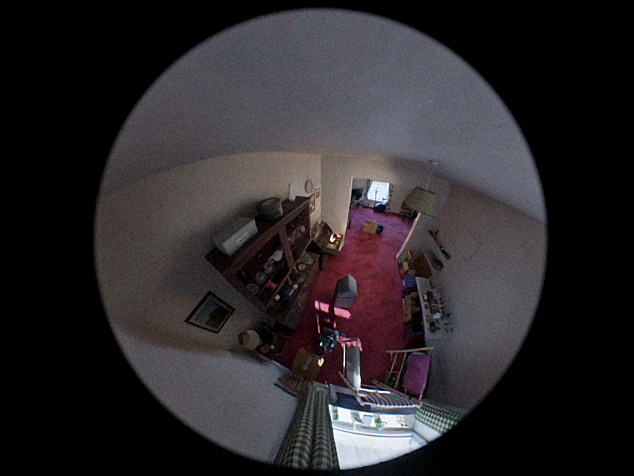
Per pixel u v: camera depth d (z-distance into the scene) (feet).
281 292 4.998
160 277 0.909
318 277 8.862
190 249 1.606
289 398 1.458
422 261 7.553
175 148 0.457
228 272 1.891
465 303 2.497
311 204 7.934
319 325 5.944
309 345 4.925
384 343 4.618
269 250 3.624
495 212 1.554
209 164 1.571
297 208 4.123
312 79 0.292
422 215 6.883
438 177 4.799
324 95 0.459
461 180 2.189
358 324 5.859
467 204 3.284
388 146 1.831
